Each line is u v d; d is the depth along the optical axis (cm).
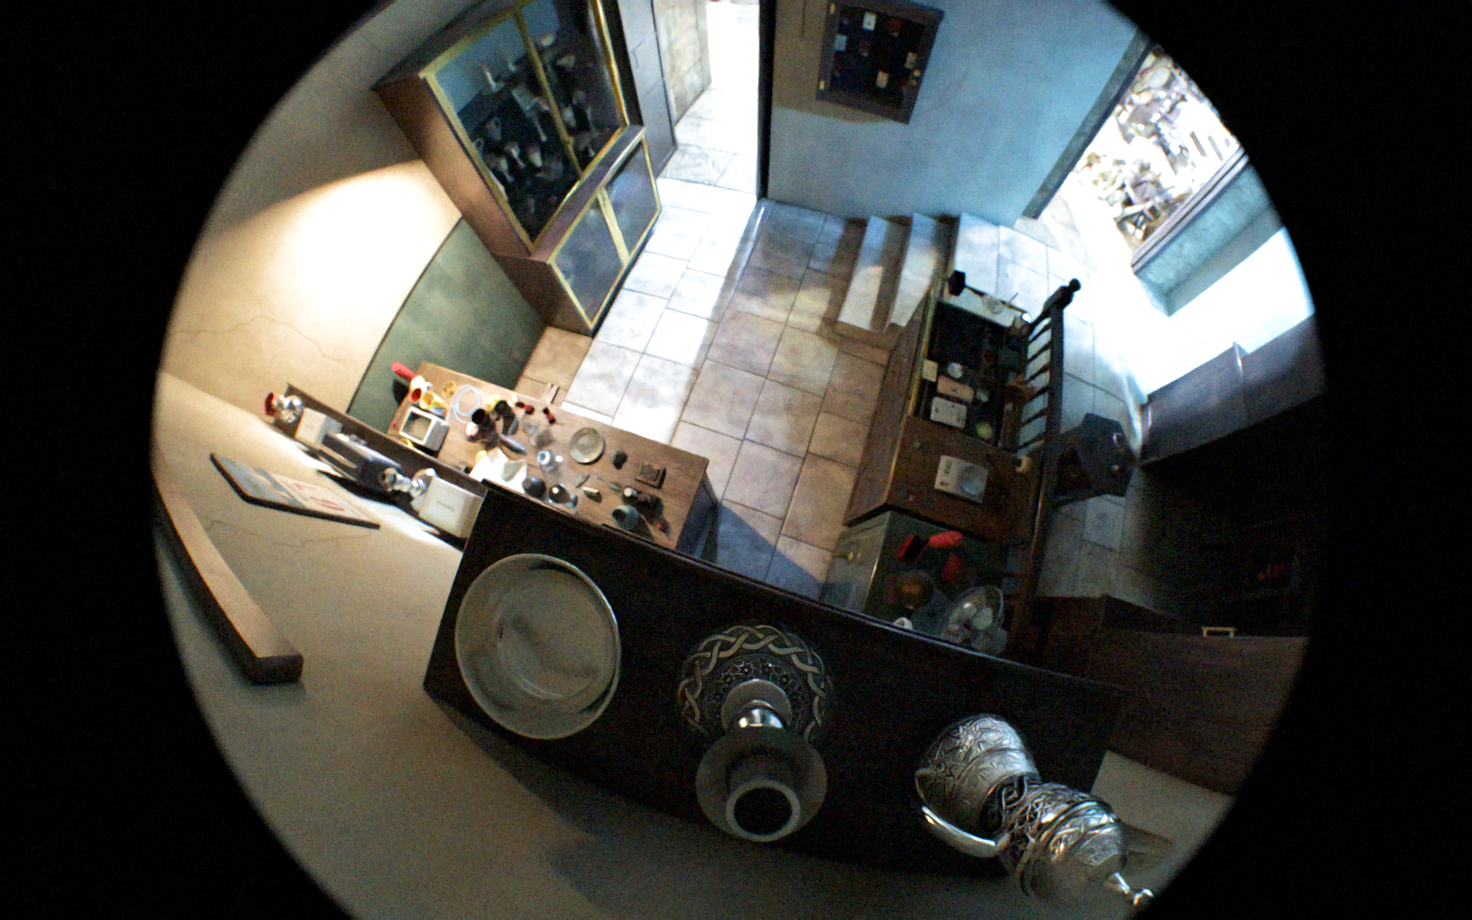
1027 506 138.5
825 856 25.8
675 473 164.8
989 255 235.7
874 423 237.6
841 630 30.3
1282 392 97.7
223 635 15.4
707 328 276.1
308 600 29.8
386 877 10.3
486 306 213.6
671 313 279.3
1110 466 151.0
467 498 89.9
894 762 27.7
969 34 134.1
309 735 15.5
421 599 48.5
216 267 63.7
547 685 27.4
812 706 27.5
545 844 18.8
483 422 161.5
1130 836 13.5
